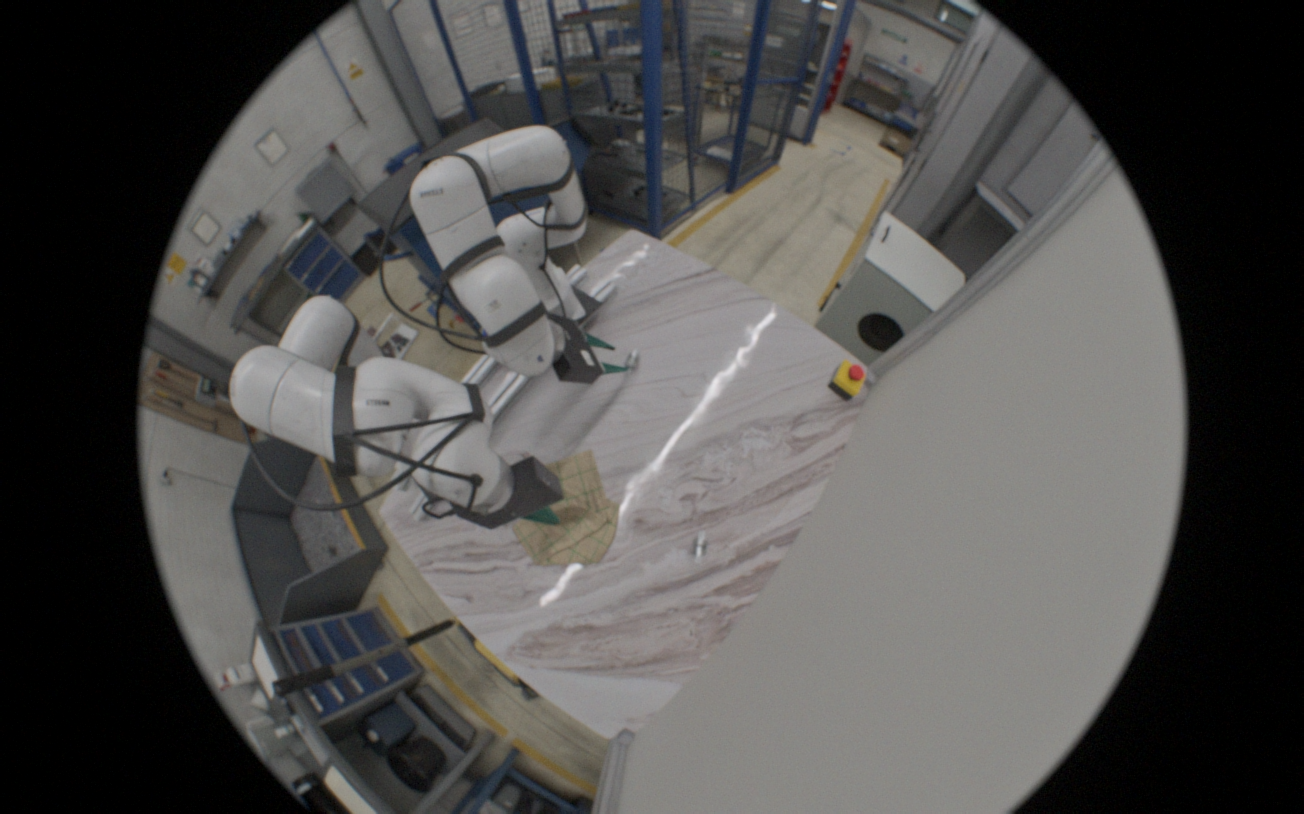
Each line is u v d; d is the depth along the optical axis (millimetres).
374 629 973
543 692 466
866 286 921
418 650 1078
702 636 516
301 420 137
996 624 103
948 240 847
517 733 966
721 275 779
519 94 1089
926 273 831
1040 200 421
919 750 81
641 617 529
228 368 974
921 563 227
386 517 570
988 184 607
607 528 575
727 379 682
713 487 610
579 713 452
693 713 367
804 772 138
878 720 133
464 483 253
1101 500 58
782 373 688
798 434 643
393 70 778
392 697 778
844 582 333
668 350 704
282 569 859
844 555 377
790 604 413
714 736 279
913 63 1985
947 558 196
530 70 893
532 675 478
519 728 980
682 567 561
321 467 1347
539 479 340
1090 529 61
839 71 2542
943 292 806
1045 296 160
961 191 644
